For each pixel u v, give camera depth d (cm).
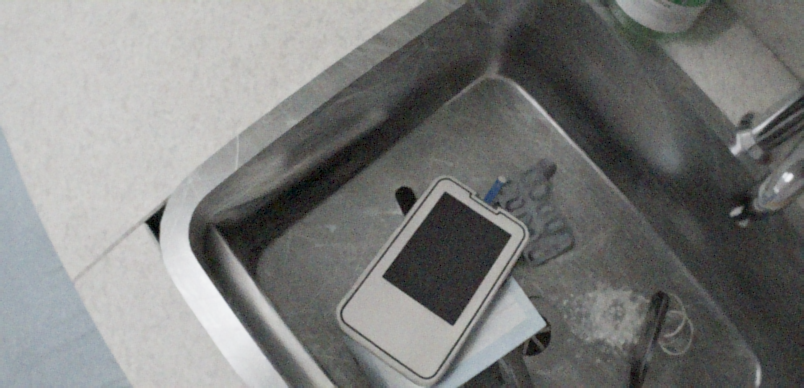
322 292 52.1
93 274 33.2
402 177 55.5
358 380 49.8
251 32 38.5
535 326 48.8
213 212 38.3
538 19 47.0
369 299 46.4
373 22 38.8
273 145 37.3
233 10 39.1
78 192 34.8
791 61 37.8
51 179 35.1
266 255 53.0
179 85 37.2
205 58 37.9
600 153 53.9
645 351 48.6
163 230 34.0
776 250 38.4
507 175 55.7
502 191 52.9
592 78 46.6
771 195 22.8
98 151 35.7
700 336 51.1
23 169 35.3
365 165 55.2
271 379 31.5
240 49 38.1
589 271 53.0
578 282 52.6
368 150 52.3
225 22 38.8
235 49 38.1
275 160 39.4
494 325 49.0
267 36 38.4
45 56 38.1
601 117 49.5
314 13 39.0
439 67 47.7
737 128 36.7
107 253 33.8
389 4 39.3
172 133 36.2
